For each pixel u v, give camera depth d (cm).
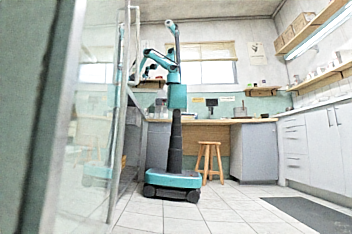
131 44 368.1
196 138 257.6
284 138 163.0
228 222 91.7
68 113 33.0
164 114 252.8
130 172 187.6
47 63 35.4
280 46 224.3
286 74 228.3
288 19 221.9
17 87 35.0
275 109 220.1
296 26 183.0
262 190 147.2
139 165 227.2
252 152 182.6
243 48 276.0
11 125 32.3
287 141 156.3
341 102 90.1
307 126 127.2
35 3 42.0
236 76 271.1
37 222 24.0
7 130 32.2
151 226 97.9
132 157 244.8
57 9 40.2
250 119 196.3
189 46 317.6
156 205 136.3
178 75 190.4
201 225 93.3
